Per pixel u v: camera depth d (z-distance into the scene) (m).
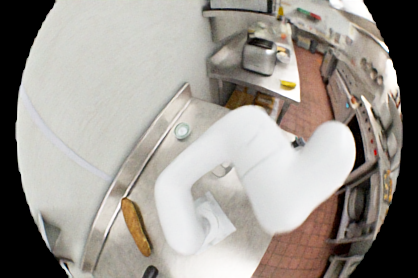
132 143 0.499
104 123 0.341
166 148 0.598
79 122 0.240
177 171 0.198
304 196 0.083
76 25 0.099
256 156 0.123
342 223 0.489
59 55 0.093
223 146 0.160
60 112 0.160
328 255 0.431
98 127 0.320
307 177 0.087
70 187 0.208
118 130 0.411
